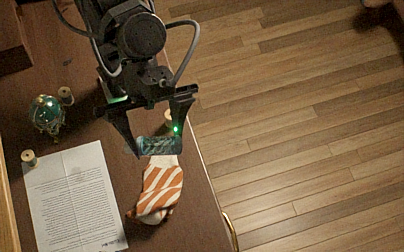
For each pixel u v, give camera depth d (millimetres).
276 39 2283
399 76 2213
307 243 1907
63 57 1214
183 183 1088
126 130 823
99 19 792
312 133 2094
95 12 793
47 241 1033
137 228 1047
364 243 1909
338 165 2038
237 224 1934
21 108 1157
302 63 2233
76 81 1187
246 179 2009
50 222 1049
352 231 1928
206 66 2219
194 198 1075
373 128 2107
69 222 1050
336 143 2078
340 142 2080
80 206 1064
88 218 1054
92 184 1084
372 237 1919
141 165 1104
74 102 1165
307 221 1942
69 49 1224
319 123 2113
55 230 1042
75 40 1234
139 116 1152
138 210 1011
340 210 1961
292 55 2249
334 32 2303
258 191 1989
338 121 2118
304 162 2041
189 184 1088
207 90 2170
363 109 2143
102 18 785
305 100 2157
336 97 2165
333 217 1950
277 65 2226
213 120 2113
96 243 1033
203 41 2273
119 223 1050
